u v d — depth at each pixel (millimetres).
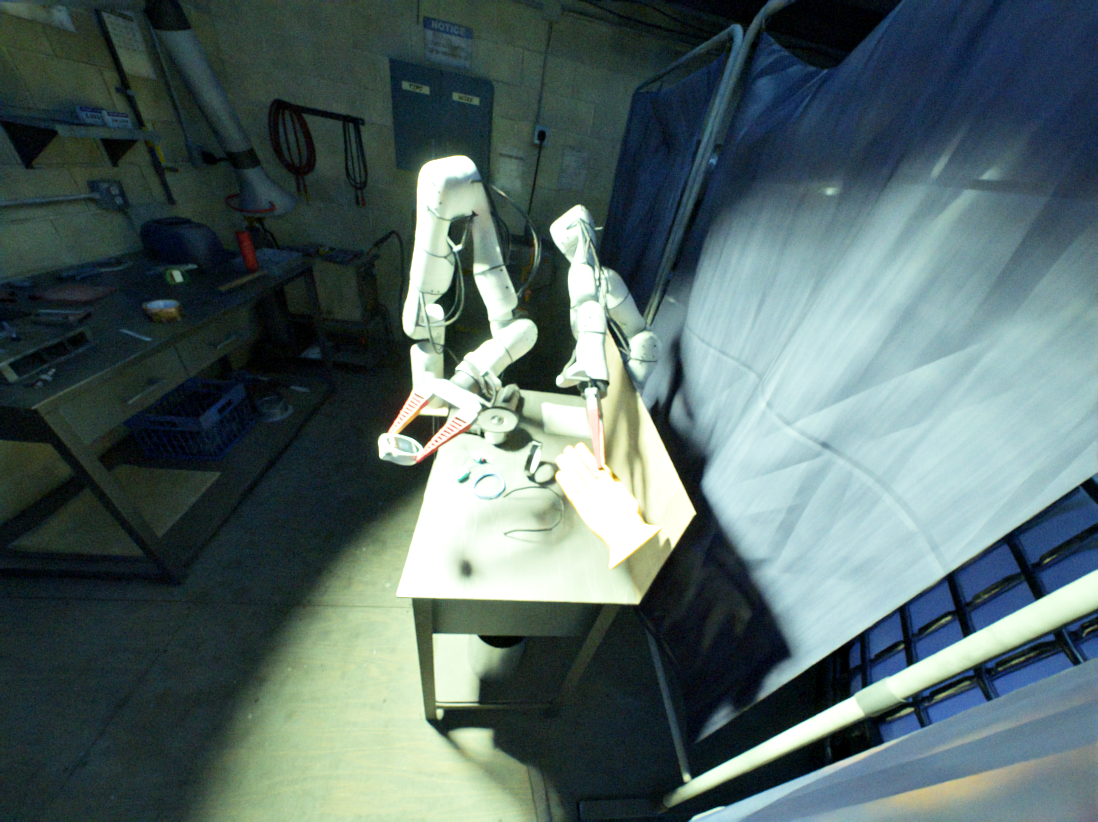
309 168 2509
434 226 705
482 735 1202
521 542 829
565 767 1172
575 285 878
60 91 1466
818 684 1499
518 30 2207
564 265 3041
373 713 1202
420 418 2496
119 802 970
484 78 2330
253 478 1774
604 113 2463
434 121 2250
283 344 2720
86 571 1328
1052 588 876
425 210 689
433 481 933
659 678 1158
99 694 1132
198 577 1450
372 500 1885
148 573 1355
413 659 1344
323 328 2299
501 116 2444
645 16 2200
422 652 891
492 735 1207
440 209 668
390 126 2446
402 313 3213
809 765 1282
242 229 2513
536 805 1072
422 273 819
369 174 2598
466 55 2258
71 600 1318
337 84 2308
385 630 1407
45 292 1308
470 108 2222
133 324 1260
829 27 2266
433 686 1031
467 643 1283
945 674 461
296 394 2341
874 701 534
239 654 1271
